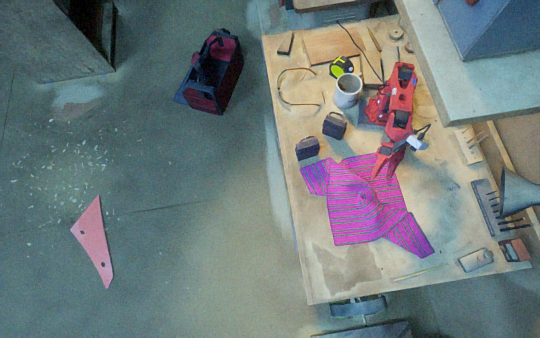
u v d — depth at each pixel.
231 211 1.810
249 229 1.768
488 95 0.320
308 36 1.152
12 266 1.761
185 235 1.774
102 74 2.196
